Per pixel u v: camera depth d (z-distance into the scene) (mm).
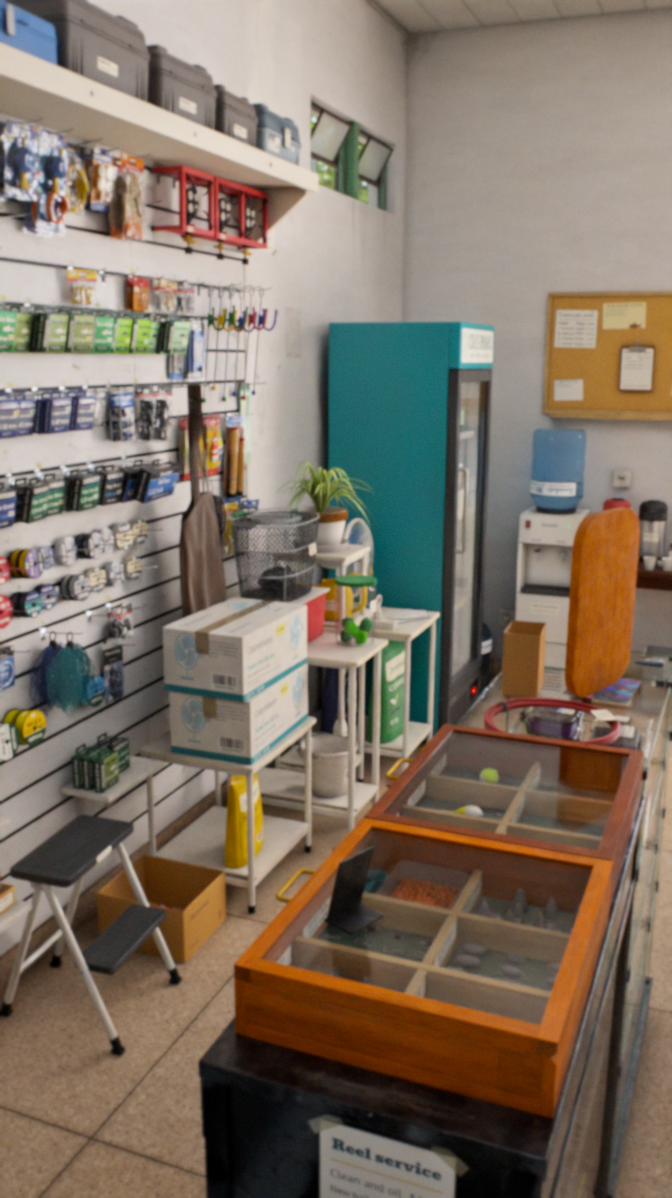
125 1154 2281
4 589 2724
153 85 2739
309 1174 1112
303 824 3667
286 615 3351
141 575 3346
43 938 3034
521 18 4987
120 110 2503
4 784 2795
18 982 2917
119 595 3237
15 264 2644
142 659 3398
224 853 3376
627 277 5122
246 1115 1128
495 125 5204
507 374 5448
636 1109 2428
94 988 2600
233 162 3190
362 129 4908
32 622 2846
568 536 5133
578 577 2112
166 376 3376
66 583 2931
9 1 2370
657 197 4992
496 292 5380
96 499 2945
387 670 4324
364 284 5013
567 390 5336
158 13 3165
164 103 2758
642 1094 2479
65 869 2597
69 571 2983
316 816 4008
